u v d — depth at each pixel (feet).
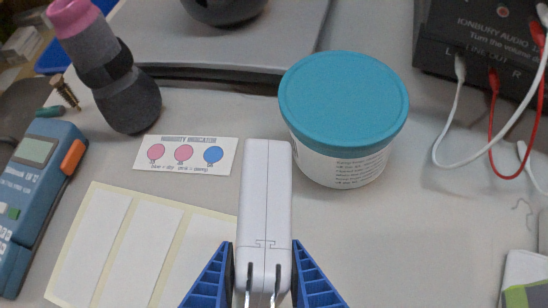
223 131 1.268
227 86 1.338
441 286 1.005
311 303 0.503
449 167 0.983
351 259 1.067
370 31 1.361
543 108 1.094
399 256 1.051
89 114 1.404
